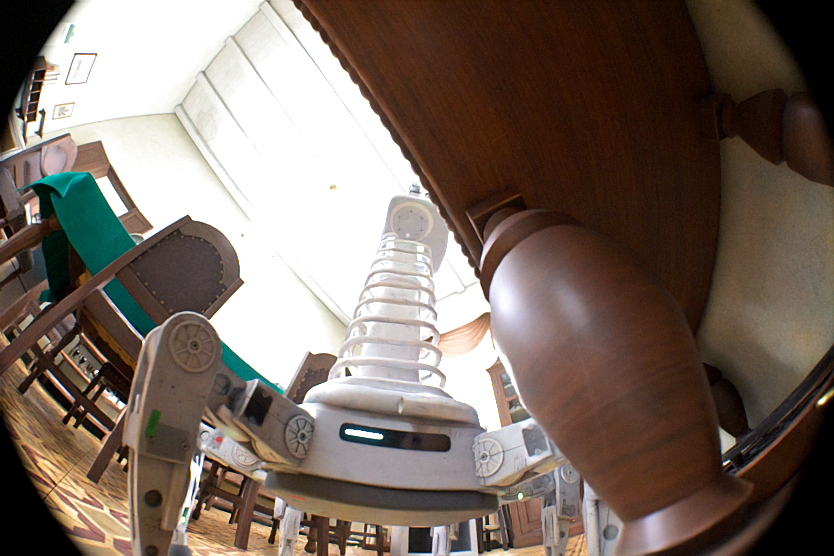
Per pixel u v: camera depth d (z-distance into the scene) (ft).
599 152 0.758
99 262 1.582
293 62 9.526
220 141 11.492
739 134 0.410
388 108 0.728
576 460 0.221
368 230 14.450
